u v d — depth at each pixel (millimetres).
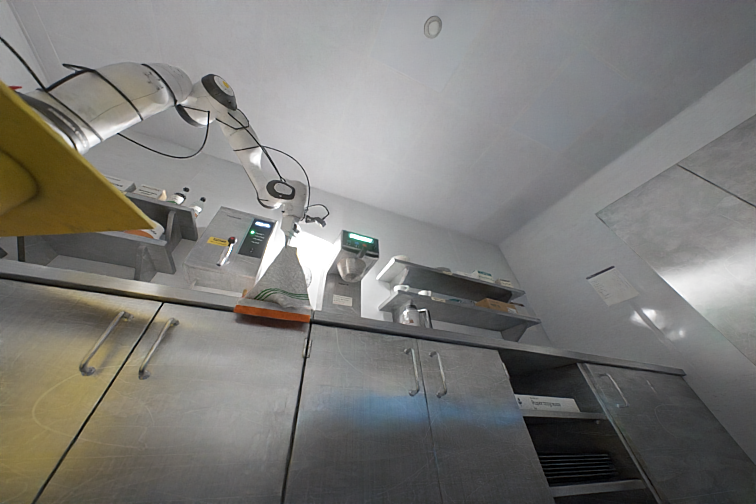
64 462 445
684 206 1347
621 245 1912
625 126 1892
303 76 1632
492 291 2004
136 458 480
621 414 1065
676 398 1301
